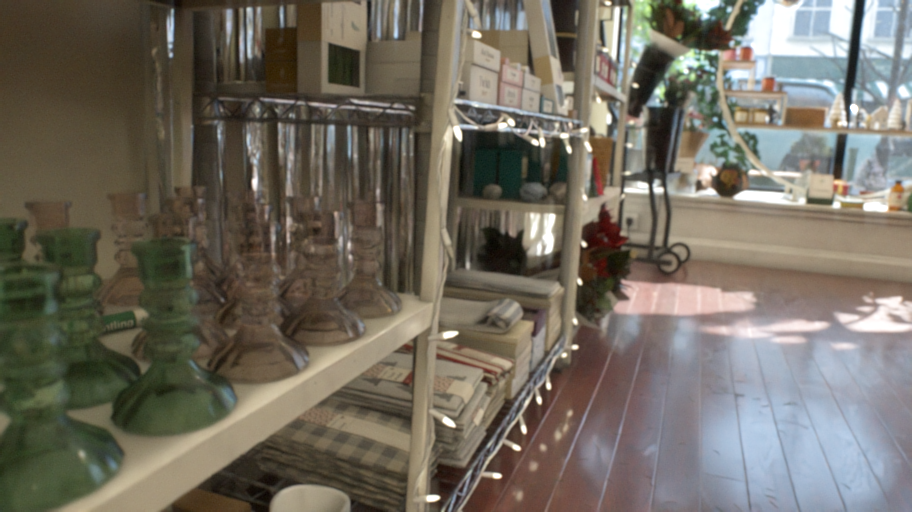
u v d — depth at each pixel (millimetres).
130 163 734
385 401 899
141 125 743
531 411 1326
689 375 1563
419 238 672
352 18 738
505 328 1127
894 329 2027
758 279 2720
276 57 732
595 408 1352
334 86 720
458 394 885
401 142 1417
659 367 1612
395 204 1424
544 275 1658
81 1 647
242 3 650
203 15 729
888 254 2813
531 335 1255
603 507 985
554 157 1975
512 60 1209
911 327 2057
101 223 706
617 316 2064
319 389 438
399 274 1463
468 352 1068
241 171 923
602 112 3700
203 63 741
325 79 701
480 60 756
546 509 975
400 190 1423
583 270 1580
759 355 1730
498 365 1032
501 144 1711
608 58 1813
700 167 3423
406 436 838
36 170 624
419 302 621
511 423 1094
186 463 320
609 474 1085
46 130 629
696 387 1487
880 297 2473
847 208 2827
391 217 1377
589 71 1432
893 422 1319
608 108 2886
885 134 3048
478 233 1979
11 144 595
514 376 1123
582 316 1654
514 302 1177
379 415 880
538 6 1167
